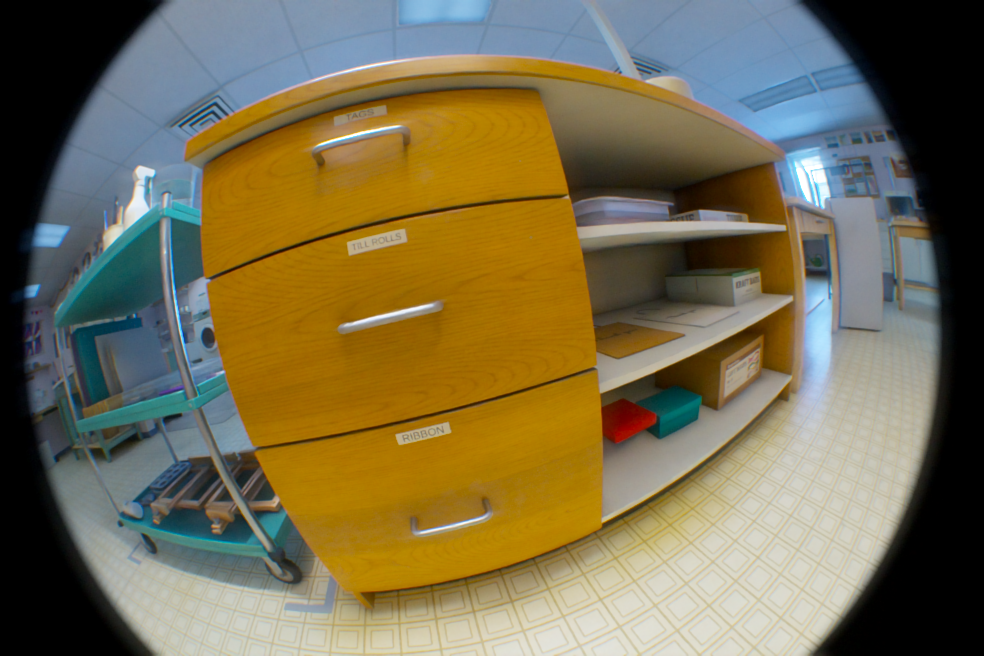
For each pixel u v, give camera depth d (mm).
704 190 878
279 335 303
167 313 298
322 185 292
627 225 416
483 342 358
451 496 377
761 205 640
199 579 328
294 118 263
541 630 330
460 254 339
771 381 678
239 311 286
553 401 390
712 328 545
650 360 474
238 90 1000
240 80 924
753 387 700
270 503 517
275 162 271
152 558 284
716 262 937
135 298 482
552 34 1310
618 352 547
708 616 220
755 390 679
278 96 226
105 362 331
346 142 259
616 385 446
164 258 284
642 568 401
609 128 477
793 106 1245
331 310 315
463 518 386
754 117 1928
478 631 348
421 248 329
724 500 466
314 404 322
